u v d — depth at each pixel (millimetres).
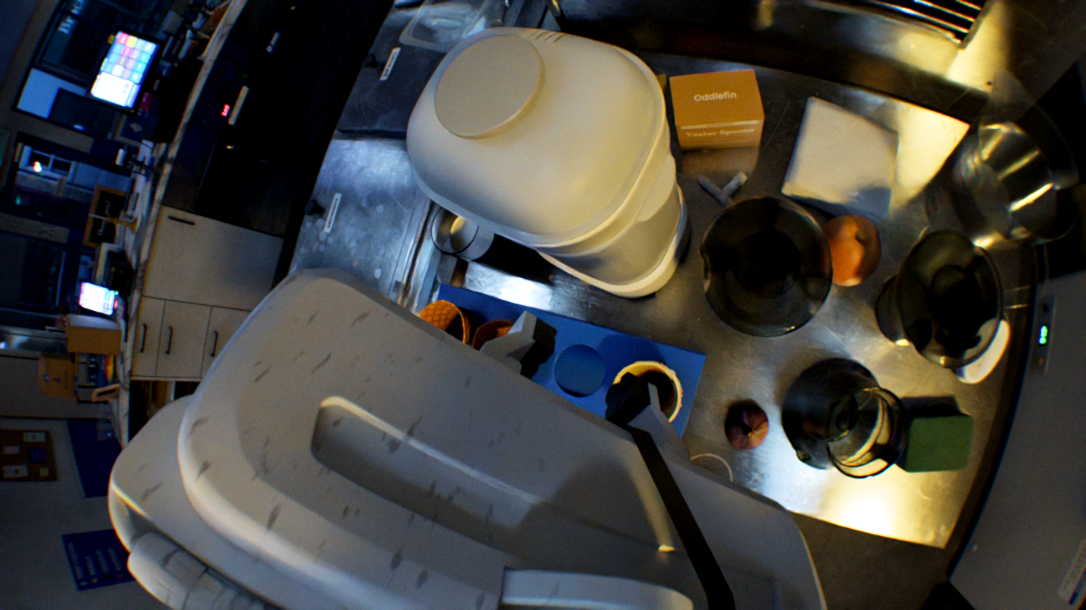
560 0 532
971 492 759
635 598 61
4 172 2184
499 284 588
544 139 218
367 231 673
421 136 258
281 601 52
